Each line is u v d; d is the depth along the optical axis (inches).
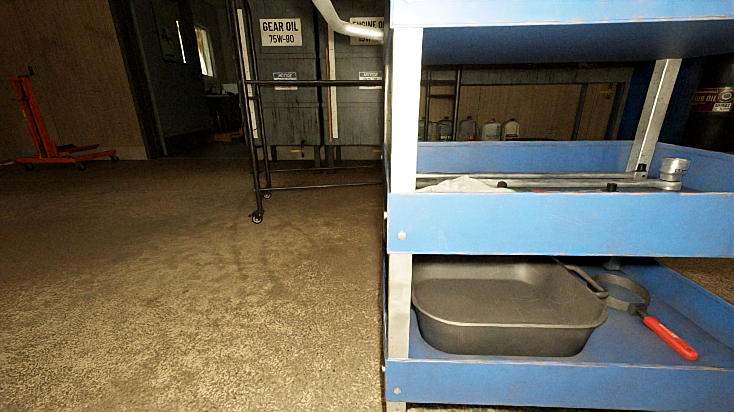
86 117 143.15
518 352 23.31
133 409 30.27
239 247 61.97
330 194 94.44
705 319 26.18
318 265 55.13
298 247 61.72
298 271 53.32
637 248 16.23
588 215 15.74
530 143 32.09
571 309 26.58
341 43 103.44
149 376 33.75
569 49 20.82
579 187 27.92
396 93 14.31
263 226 71.79
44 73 137.56
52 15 129.98
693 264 54.60
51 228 71.93
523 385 19.52
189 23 174.62
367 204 85.53
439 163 33.25
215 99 272.88
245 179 112.19
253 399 31.03
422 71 107.89
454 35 15.20
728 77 108.27
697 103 115.73
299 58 105.25
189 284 50.00
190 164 137.59
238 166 132.96
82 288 49.36
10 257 59.20
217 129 206.66
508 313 28.07
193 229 70.56
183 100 169.04
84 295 47.62
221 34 286.82
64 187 104.18
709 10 12.74
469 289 31.53
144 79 143.75
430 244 16.58
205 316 42.72
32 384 33.12
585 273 27.67
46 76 137.94
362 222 73.50
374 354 36.18
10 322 42.21
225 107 283.63
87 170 127.81
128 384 32.87
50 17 130.25
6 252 61.11
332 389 31.97
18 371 34.71
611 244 16.21
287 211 80.93
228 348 37.28
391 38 15.81
